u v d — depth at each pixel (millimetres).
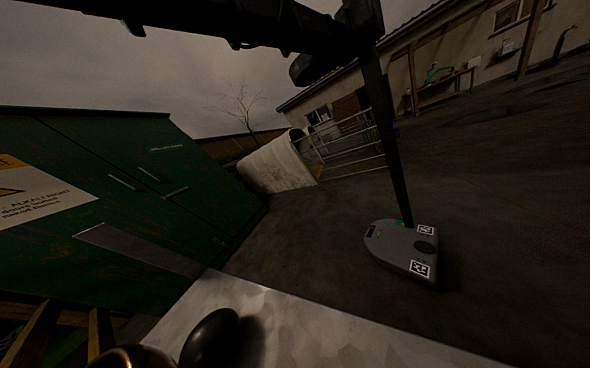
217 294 241
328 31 236
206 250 1102
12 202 574
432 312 484
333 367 118
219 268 1191
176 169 1126
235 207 1468
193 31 139
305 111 5745
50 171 668
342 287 671
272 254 1084
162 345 197
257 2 150
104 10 101
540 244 531
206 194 1259
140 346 69
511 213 670
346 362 118
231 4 134
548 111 1369
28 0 84
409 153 1785
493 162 1032
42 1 87
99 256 698
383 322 509
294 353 135
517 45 3310
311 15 206
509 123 1461
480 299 468
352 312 571
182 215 1050
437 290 501
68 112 767
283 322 163
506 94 2412
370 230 826
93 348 638
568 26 2979
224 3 130
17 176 600
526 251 529
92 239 213
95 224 720
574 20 2917
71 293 609
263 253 1138
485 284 494
